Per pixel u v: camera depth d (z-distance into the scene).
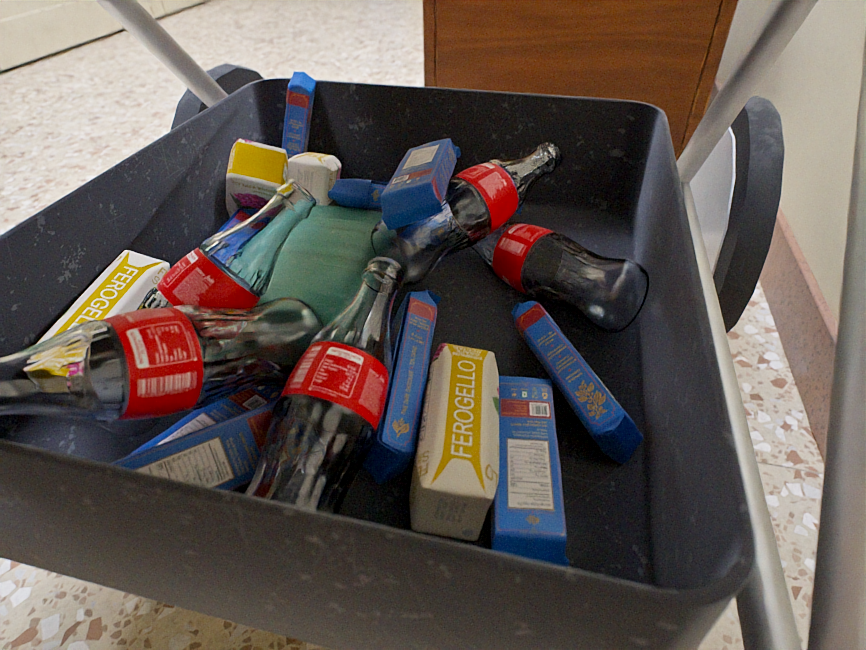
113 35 1.877
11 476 0.210
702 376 0.234
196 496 0.185
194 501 0.186
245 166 0.429
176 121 0.594
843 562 0.173
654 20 0.749
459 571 0.172
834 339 0.534
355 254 0.403
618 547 0.278
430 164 0.376
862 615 0.168
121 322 0.245
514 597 0.174
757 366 0.619
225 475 0.275
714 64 0.763
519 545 0.260
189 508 0.190
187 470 0.267
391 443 0.284
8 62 1.534
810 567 0.443
